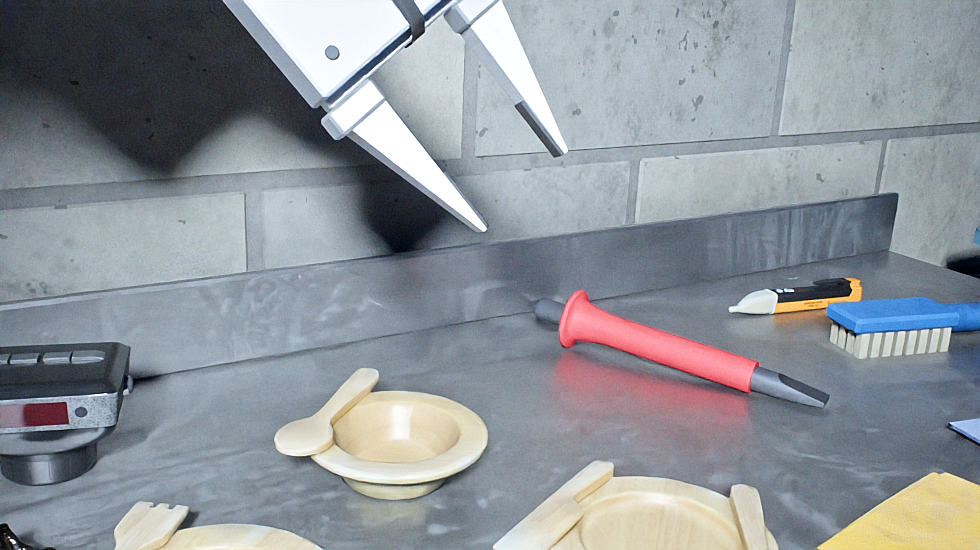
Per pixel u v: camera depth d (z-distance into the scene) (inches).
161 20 27.83
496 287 34.79
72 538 20.95
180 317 28.75
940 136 49.70
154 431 25.72
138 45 27.69
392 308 32.66
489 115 34.68
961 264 53.97
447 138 34.02
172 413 26.76
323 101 16.96
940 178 50.61
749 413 28.73
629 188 39.32
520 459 25.33
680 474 25.03
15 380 22.02
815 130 44.35
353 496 23.17
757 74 41.38
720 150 41.52
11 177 26.85
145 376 28.67
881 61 45.53
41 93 26.68
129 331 28.04
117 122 27.95
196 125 29.19
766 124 42.53
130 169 28.51
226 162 30.00
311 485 23.55
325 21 16.48
